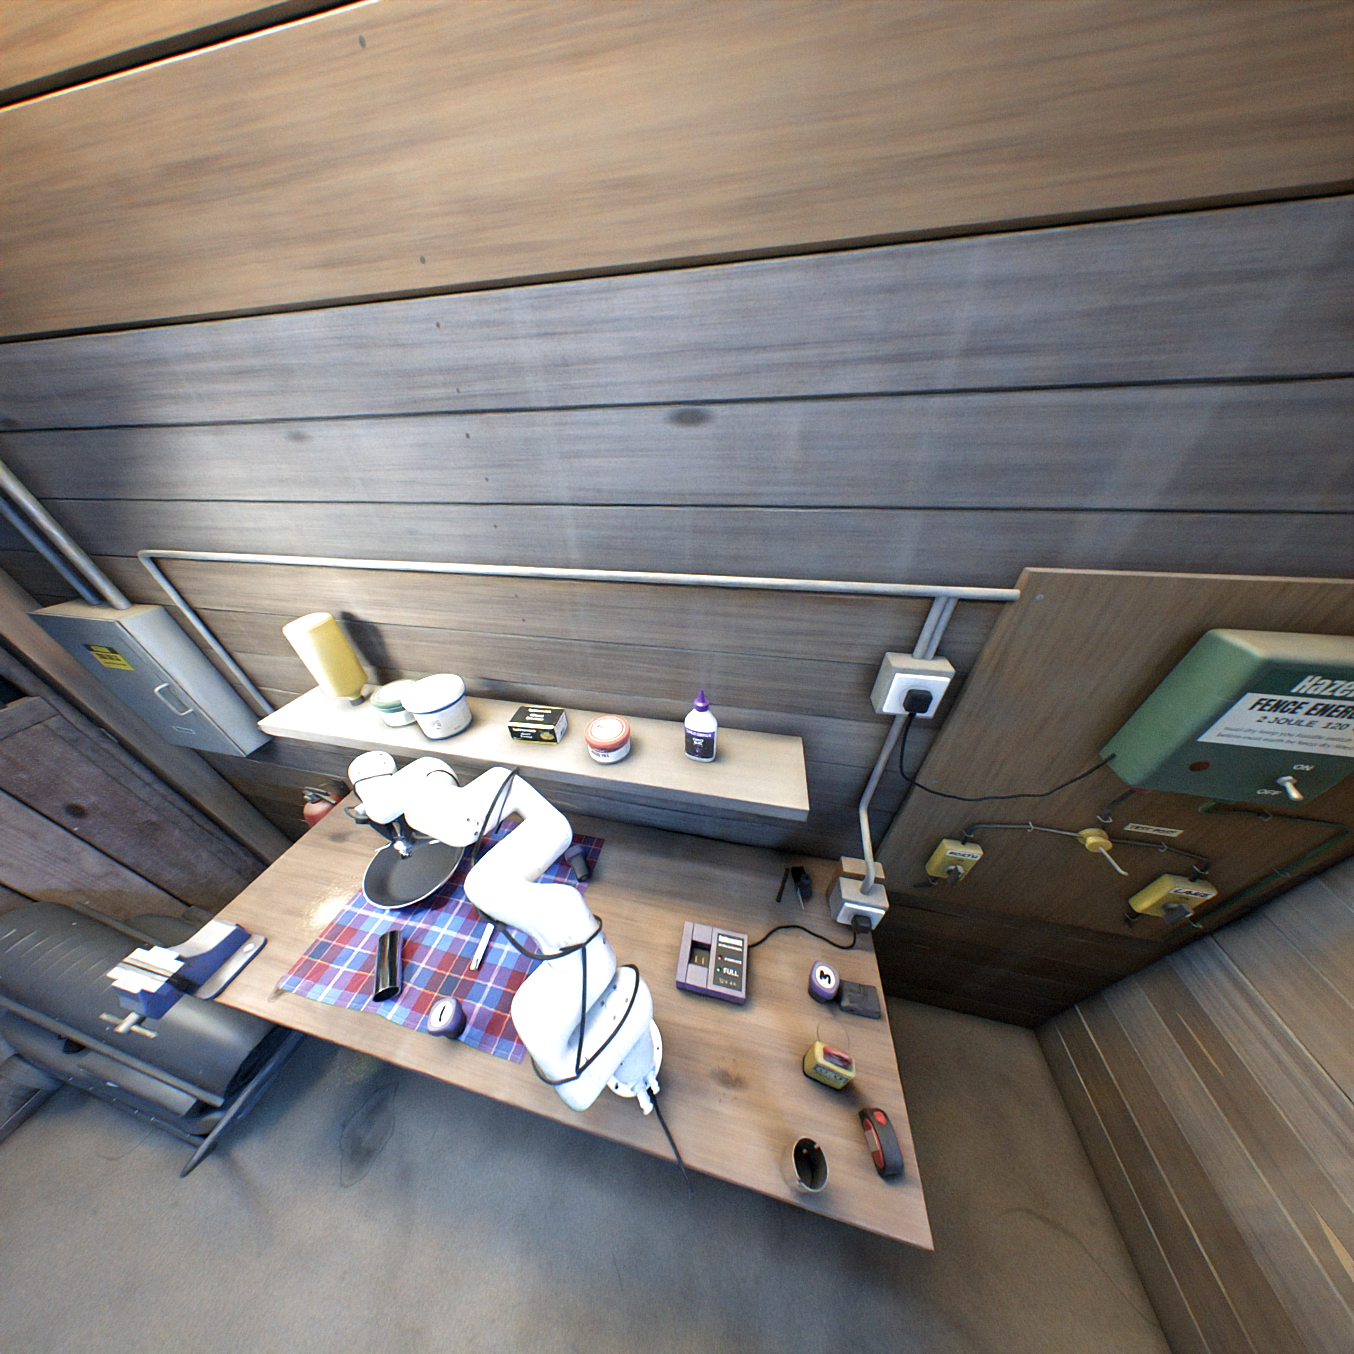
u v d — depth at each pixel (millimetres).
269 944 950
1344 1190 709
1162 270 399
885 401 505
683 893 1021
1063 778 753
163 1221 1132
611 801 1161
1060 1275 1021
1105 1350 938
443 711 845
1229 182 362
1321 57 321
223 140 497
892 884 1067
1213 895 802
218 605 1032
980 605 623
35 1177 1207
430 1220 1120
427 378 606
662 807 1124
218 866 1743
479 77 422
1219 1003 908
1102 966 1107
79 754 1343
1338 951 743
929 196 403
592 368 552
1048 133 368
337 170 490
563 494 665
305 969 902
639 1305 1003
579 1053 516
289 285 573
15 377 765
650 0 373
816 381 508
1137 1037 1073
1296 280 385
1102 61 342
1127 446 480
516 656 905
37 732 1258
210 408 713
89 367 718
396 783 741
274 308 598
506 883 530
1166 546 529
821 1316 984
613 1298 1012
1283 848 737
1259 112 340
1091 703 656
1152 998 1046
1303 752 546
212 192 530
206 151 507
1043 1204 1112
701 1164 652
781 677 782
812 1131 678
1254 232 375
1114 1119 1110
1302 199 367
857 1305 995
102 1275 1062
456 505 722
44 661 1227
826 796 951
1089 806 778
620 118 418
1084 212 389
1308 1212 747
